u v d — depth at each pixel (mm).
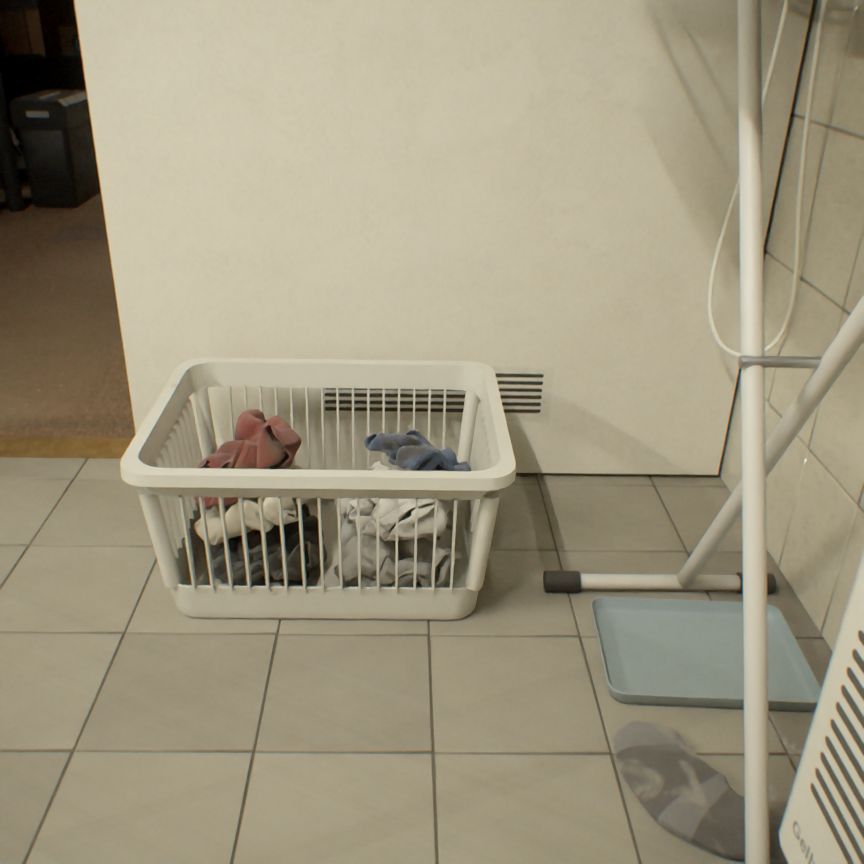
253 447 1182
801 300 1260
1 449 1617
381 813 922
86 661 1119
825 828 566
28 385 1874
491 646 1159
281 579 1274
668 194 1338
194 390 1360
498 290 1404
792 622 1215
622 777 970
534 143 1302
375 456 1539
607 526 1424
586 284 1401
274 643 1158
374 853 879
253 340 1438
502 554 1348
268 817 915
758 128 851
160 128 1286
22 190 3592
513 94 1270
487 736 1020
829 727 562
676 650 1156
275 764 978
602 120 1288
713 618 1216
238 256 1374
